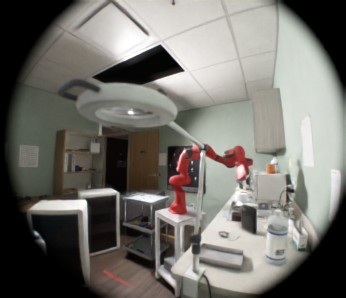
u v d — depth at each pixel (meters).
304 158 0.866
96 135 2.739
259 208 1.124
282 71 1.313
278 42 1.259
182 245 1.750
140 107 0.238
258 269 0.526
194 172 3.062
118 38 1.295
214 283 0.475
